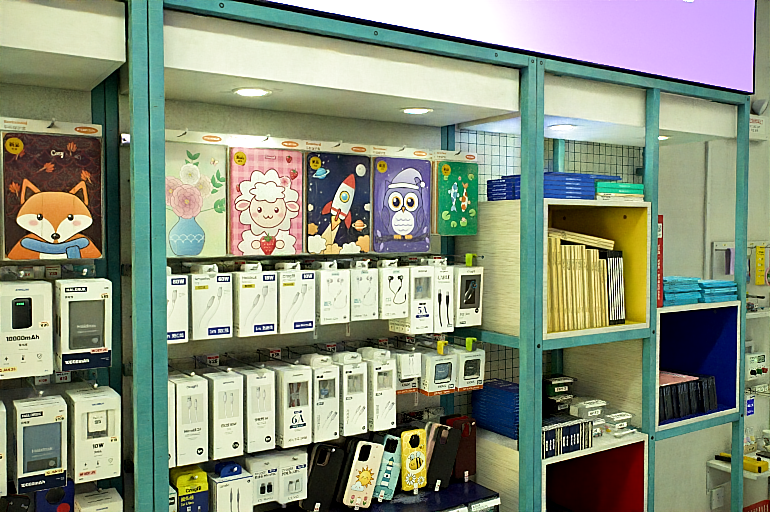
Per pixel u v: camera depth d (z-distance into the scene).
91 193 1.508
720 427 3.239
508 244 2.083
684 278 2.355
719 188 3.178
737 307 2.495
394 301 1.893
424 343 2.199
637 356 2.312
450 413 2.300
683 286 2.358
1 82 1.571
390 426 1.904
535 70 1.925
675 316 2.701
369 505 1.881
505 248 2.094
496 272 2.129
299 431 1.744
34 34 1.290
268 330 1.698
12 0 1.269
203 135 1.632
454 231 2.027
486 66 1.875
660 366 2.760
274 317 1.705
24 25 1.281
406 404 2.197
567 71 1.993
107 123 1.699
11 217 1.428
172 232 1.588
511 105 1.927
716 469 3.232
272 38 1.542
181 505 1.609
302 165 1.785
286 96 1.729
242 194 1.675
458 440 2.046
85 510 1.501
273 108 1.898
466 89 1.840
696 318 2.628
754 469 3.031
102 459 1.475
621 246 2.293
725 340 2.535
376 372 1.875
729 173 3.216
